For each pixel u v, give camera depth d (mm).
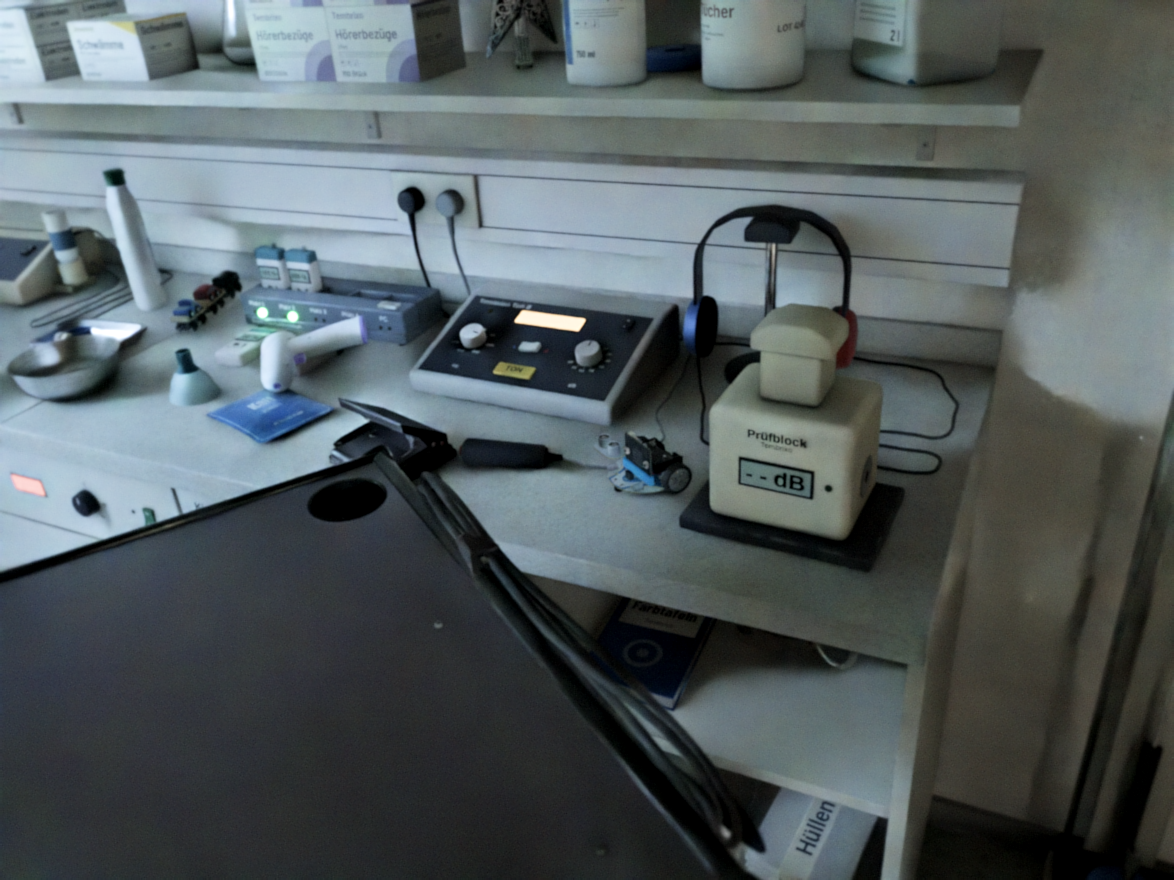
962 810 1717
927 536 1005
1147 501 1271
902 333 1358
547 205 1452
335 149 1586
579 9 1086
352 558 774
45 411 1412
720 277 1455
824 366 931
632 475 1107
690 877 507
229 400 1401
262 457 1248
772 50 1016
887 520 997
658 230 1394
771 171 1287
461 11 1435
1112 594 1421
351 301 1545
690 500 1093
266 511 843
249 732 618
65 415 1395
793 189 1283
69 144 1830
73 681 671
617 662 628
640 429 1243
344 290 1604
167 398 1421
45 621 731
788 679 1248
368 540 794
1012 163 1213
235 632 705
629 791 557
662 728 567
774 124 1316
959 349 1334
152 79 1421
